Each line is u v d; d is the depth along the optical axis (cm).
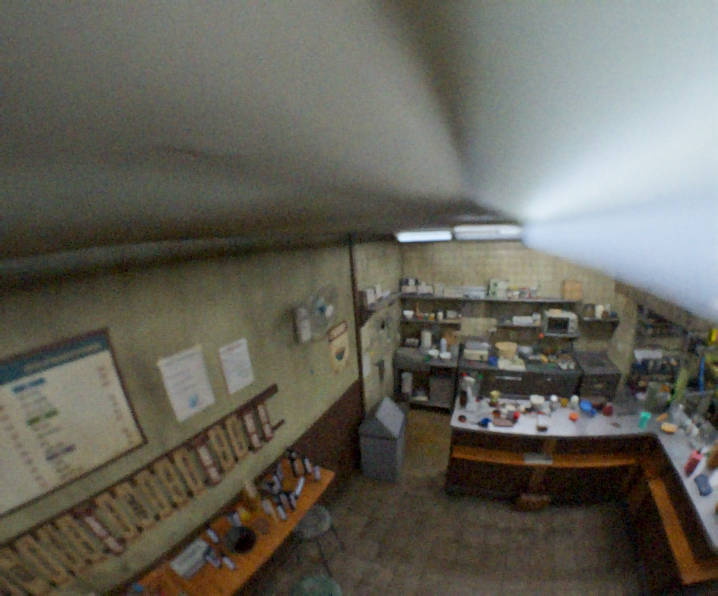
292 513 111.3
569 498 149.7
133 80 6.3
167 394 87.8
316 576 91.9
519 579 97.5
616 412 139.2
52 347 47.7
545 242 26.8
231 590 60.0
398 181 32.8
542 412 166.6
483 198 37.7
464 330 345.8
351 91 10.9
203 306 106.8
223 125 12.5
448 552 137.7
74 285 57.0
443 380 317.1
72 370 53.3
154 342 84.9
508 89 7.2
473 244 322.6
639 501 97.2
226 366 116.9
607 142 6.6
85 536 35.0
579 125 6.8
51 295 49.2
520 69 5.8
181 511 80.4
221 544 84.5
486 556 126.3
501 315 320.9
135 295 78.4
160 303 88.0
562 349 288.3
